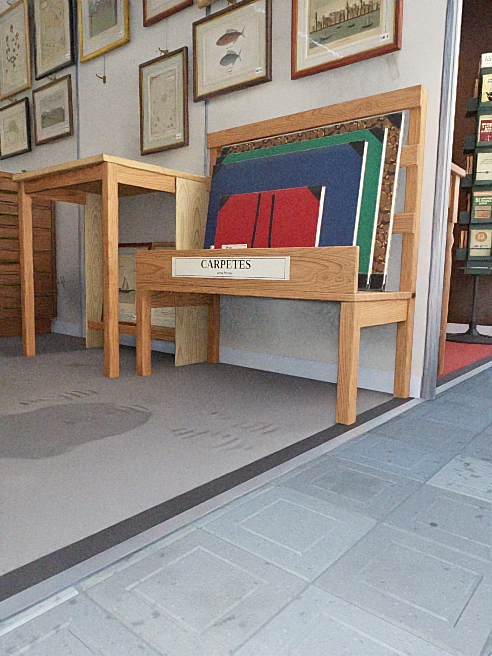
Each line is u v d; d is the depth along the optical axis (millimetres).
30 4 2890
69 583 598
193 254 1570
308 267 1295
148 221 2344
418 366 1550
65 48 2646
